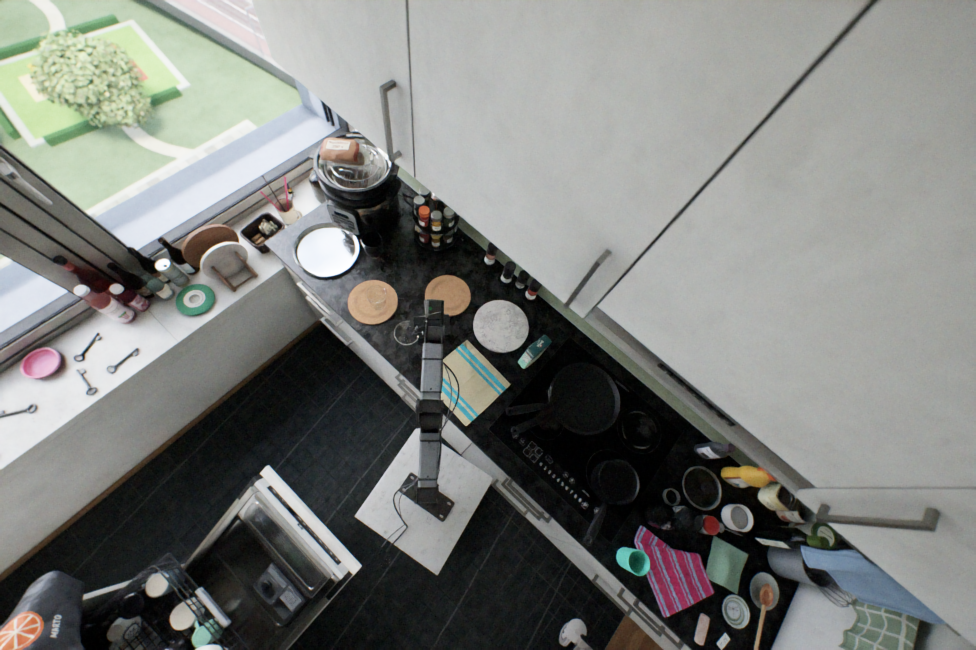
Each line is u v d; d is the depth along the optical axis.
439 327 1.201
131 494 2.003
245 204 1.841
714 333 0.732
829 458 0.749
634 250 0.725
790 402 0.721
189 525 1.987
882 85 0.376
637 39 0.489
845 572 1.005
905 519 0.687
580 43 0.539
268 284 1.820
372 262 1.651
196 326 1.668
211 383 2.034
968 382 0.500
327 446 2.205
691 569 1.368
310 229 1.659
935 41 0.338
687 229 0.623
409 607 1.983
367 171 1.499
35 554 1.866
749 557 1.419
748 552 1.425
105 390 1.533
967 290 0.438
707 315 0.714
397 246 1.695
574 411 1.502
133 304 1.596
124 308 1.582
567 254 0.863
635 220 0.678
